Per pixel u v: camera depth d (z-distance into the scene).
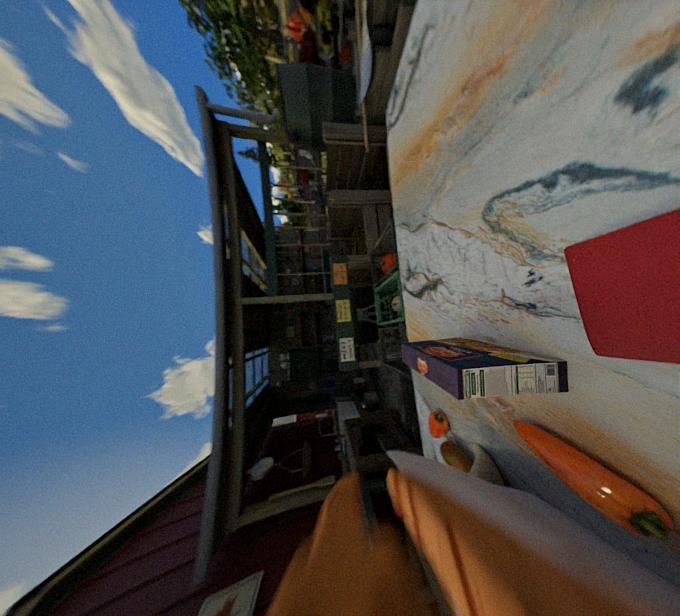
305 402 4.386
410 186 0.474
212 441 1.904
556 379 0.210
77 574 2.277
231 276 2.310
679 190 0.161
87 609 2.008
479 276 0.294
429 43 0.410
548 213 0.216
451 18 0.360
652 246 0.158
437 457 0.457
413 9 1.415
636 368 0.177
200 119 2.311
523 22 0.256
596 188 0.190
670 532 0.186
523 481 0.273
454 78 0.343
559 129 0.214
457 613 0.486
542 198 0.221
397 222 0.555
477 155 0.294
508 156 0.254
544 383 0.208
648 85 0.177
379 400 3.312
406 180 0.493
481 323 0.296
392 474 0.078
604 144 0.189
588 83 0.202
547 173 0.219
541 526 0.200
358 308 1.499
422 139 0.423
